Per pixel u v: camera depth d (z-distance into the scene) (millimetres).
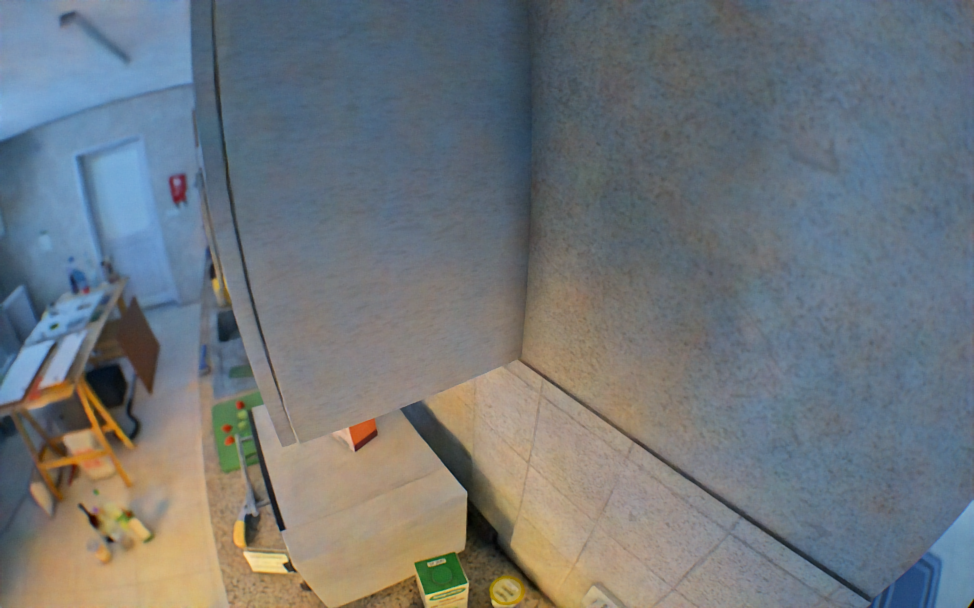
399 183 344
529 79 373
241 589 595
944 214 79
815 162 163
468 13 312
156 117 3144
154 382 2632
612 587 414
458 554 716
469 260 415
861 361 150
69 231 2958
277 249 307
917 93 75
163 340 3252
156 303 3955
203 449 987
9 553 849
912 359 110
